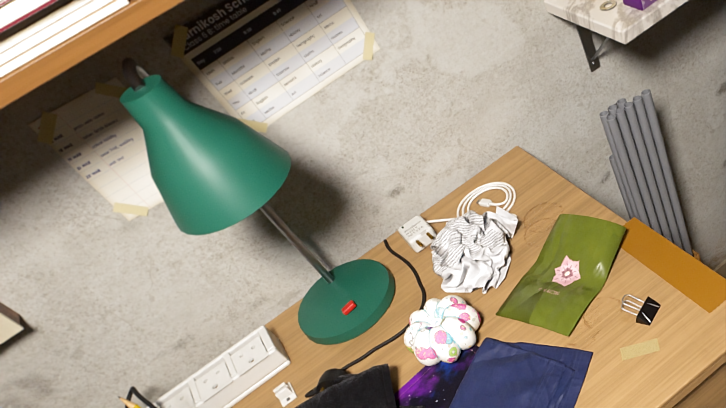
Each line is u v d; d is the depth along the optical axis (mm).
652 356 762
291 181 941
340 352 922
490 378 799
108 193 819
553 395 759
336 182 979
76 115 760
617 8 928
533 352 807
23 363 866
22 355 860
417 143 1020
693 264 827
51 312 853
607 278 857
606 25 910
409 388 839
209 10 780
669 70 1232
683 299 799
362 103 940
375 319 930
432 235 997
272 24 824
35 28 539
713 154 1426
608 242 862
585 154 1223
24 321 841
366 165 992
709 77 1300
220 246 932
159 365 971
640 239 881
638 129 1101
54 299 847
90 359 911
